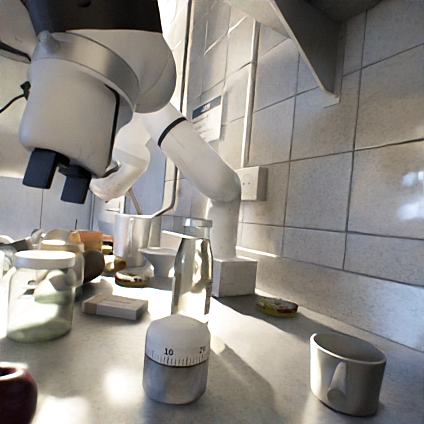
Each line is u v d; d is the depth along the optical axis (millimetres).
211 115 971
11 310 423
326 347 305
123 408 234
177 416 230
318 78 543
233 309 519
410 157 447
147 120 605
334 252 547
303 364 335
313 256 587
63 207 2733
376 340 429
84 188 221
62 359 301
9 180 2502
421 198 430
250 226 763
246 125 775
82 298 508
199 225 392
